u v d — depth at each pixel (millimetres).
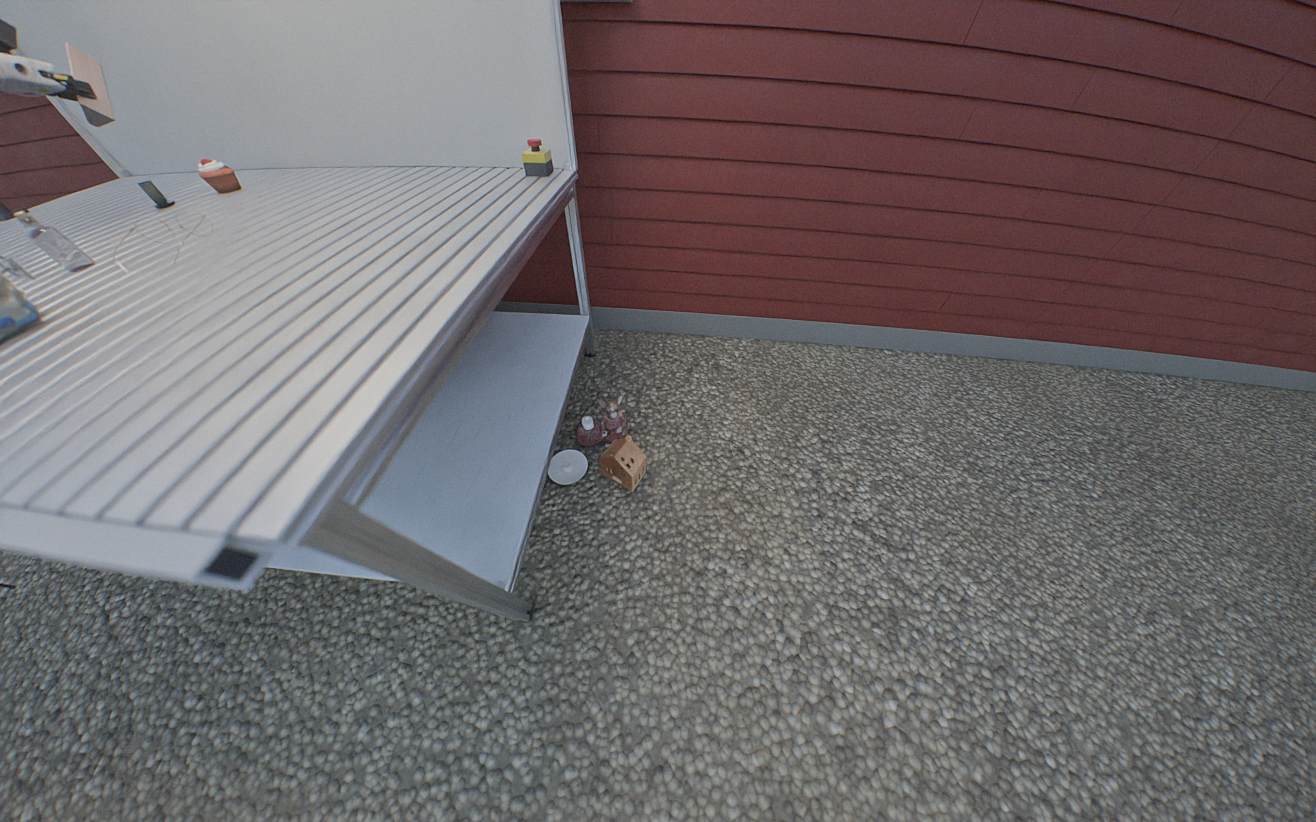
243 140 886
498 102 816
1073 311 1337
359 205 692
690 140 1009
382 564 320
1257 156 851
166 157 916
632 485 989
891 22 770
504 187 791
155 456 255
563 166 912
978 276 1266
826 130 962
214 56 737
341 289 444
